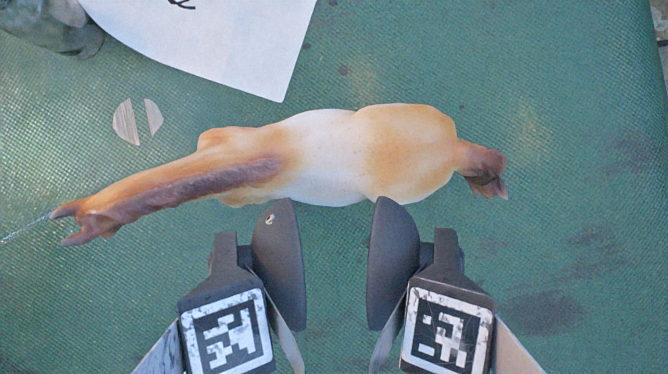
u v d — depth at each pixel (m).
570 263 0.318
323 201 0.214
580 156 0.307
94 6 0.306
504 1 0.311
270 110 0.320
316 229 0.323
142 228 0.325
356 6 0.316
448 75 0.317
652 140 0.307
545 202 0.315
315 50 0.318
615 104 0.304
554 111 0.309
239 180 0.188
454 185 0.321
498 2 0.311
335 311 0.325
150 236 0.325
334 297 0.325
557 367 0.323
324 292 0.325
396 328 0.100
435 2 0.315
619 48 0.305
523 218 0.319
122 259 0.326
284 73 0.318
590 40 0.305
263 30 0.317
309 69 0.319
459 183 0.321
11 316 0.329
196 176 0.179
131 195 0.170
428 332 0.096
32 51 0.320
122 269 0.326
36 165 0.324
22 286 0.328
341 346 0.326
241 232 0.324
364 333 0.326
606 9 0.304
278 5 0.316
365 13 0.316
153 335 0.328
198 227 0.324
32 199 0.325
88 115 0.322
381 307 0.113
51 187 0.324
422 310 0.096
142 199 0.171
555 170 0.311
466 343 0.091
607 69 0.305
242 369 0.096
